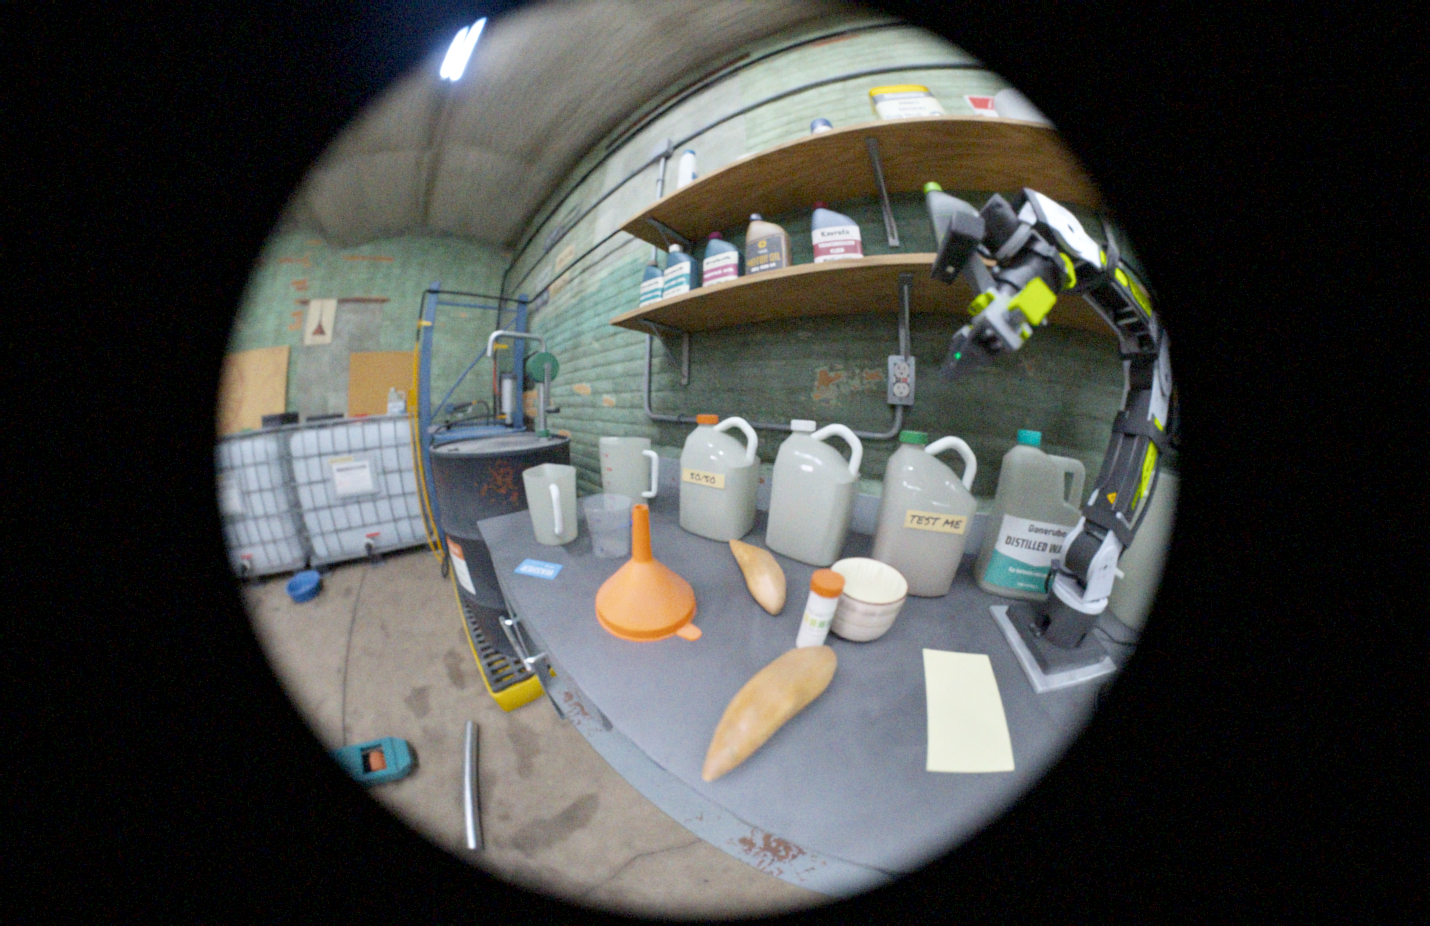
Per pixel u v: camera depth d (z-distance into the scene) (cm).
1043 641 11.8
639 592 30.8
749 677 23.1
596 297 122.2
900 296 39.8
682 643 28.3
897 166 31.7
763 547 53.4
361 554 99.7
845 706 17.5
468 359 236.7
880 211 44.8
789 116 48.9
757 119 55.9
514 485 74.5
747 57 44.8
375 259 119.7
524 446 91.3
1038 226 8.0
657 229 73.1
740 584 41.0
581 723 52.8
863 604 24.4
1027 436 24.8
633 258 102.5
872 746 12.2
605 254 116.1
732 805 9.2
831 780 10.1
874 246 48.6
